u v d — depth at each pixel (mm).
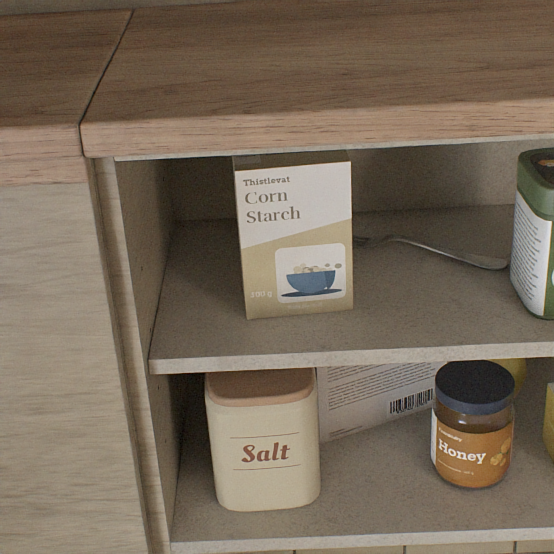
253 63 795
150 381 865
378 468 1011
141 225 857
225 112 698
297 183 835
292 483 948
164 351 859
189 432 1081
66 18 957
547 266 840
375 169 1059
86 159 724
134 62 816
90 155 707
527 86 709
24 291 776
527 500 958
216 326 890
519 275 890
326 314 898
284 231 856
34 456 858
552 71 735
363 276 955
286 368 938
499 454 953
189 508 975
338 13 915
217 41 857
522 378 1068
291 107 699
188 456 1045
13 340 799
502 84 716
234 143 702
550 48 785
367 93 716
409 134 698
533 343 840
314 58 797
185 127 696
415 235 1024
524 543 1334
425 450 1032
